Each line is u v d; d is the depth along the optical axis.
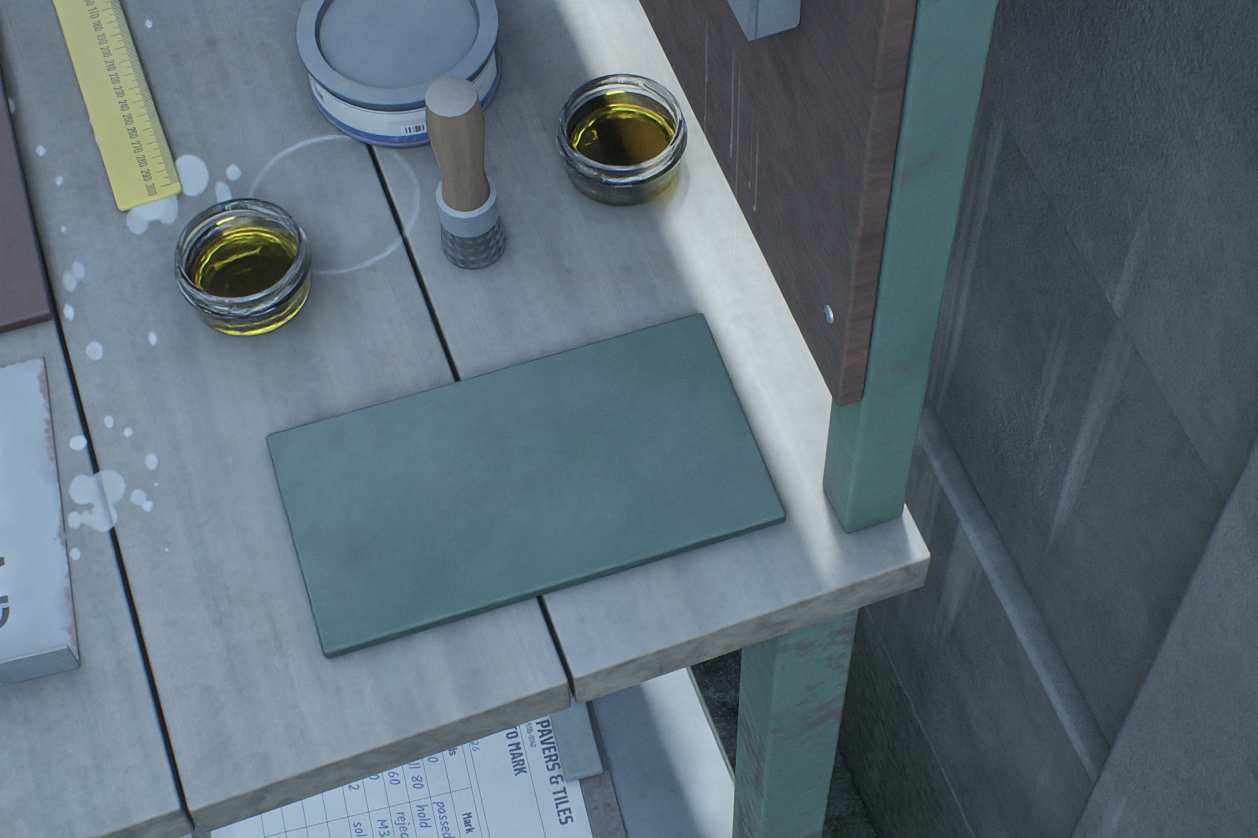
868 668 1.590
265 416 0.991
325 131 1.080
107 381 1.003
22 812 0.889
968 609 1.275
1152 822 0.982
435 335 1.012
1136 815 1.001
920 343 0.821
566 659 0.922
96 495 0.969
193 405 0.995
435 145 0.955
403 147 1.071
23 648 0.928
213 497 0.968
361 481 0.960
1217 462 0.874
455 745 0.930
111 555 0.953
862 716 1.662
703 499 0.951
